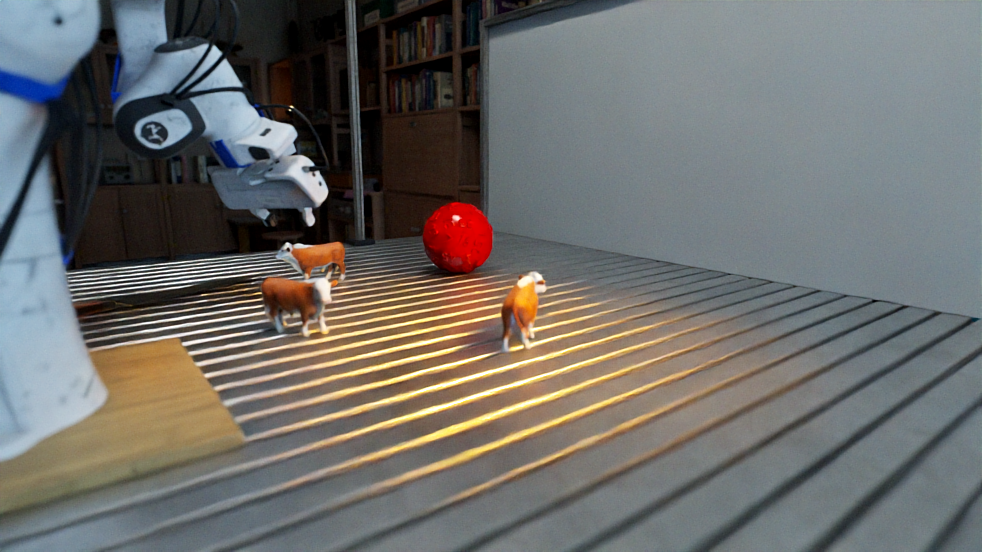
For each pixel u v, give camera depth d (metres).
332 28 4.454
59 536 0.358
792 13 0.994
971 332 0.778
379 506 0.391
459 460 0.456
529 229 1.632
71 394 0.479
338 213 4.256
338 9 4.683
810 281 1.031
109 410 0.502
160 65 0.750
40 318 0.459
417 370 0.637
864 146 0.933
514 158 1.642
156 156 0.792
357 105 1.425
